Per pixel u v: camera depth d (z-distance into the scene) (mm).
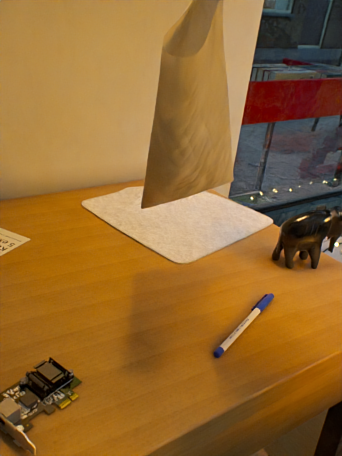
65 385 462
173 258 699
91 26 790
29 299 581
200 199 898
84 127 859
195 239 759
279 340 559
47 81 786
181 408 454
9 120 778
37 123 806
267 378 502
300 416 638
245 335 561
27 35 740
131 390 468
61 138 842
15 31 728
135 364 500
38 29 746
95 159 900
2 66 738
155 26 856
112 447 410
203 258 712
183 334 551
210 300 617
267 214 1519
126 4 809
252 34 990
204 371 501
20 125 791
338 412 743
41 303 576
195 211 857
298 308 622
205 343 541
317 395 641
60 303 580
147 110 921
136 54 857
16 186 833
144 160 967
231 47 973
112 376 482
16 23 725
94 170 909
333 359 551
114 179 945
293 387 522
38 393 447
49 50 768
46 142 830
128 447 412
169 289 630
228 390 481
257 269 700
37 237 719
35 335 525
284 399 589
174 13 867
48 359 478
